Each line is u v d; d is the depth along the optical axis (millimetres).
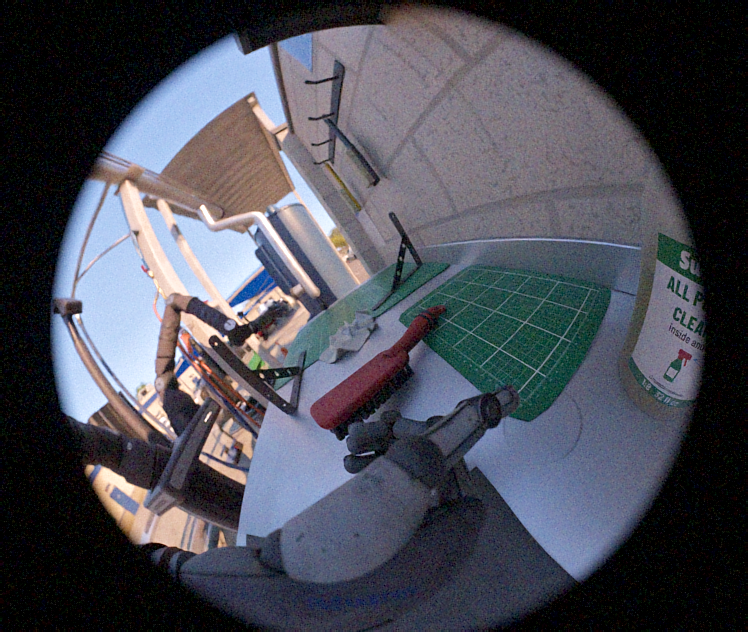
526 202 166
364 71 131
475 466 99
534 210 164
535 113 61
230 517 322
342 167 574
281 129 586
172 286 597
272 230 1549
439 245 428
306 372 404
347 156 361
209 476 401
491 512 63
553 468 62
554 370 109
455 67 65
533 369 124
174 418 337
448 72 77
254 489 168
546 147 85
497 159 153
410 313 343
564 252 149
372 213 692
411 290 435
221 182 1507
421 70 91
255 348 1644
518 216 195
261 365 3096
